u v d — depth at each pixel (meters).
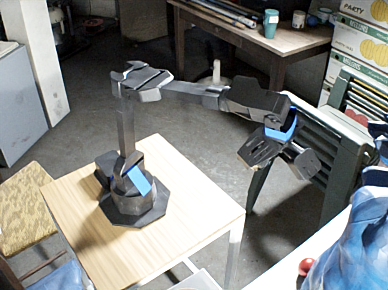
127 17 3.512
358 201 0.564
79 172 1.127
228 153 2.368
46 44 2.295
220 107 0.624
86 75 3.228
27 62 2.187
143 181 0.954
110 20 4.406
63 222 0.966
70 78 3.191
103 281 0.826
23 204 1.413
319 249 0.970
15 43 2.073
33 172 1.567
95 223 0.967
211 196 1.051
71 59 3.513
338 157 1.302
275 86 2.025
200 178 1.110
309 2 2.236
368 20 1.748
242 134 2.527
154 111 2.751
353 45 1.898
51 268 1.666
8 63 2.023
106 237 0.931
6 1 1.978
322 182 1.573
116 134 2.526
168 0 2.560
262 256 1.746
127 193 0.949
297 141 1.480
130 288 0.836
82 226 0.957
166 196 1.039
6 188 1.482
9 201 1.422
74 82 3.129
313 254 0.957
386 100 1.533
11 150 2.225
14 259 1.691
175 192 1.064
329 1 2.337
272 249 1.778
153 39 3.866
